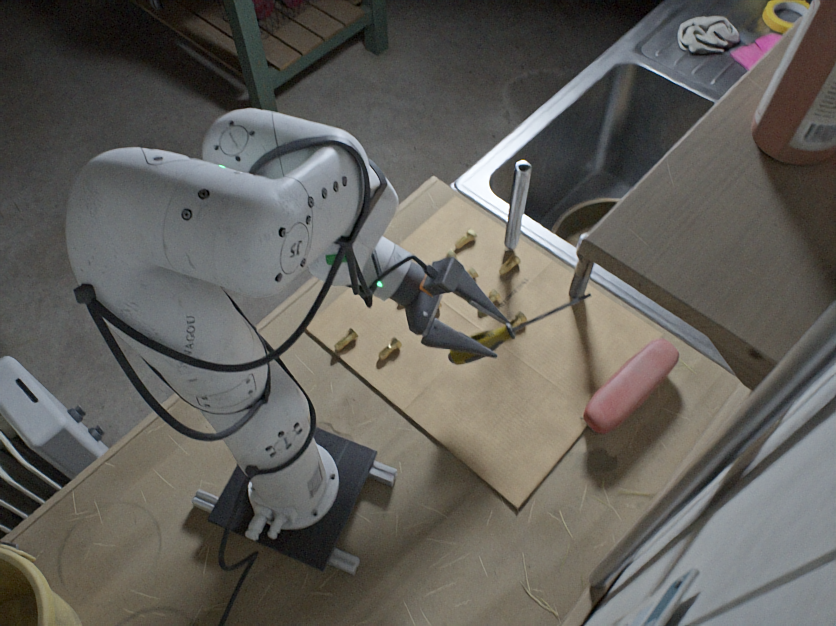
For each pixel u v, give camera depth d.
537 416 1.066
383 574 0.955
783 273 0.570
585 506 0.997
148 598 0.945
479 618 0.923
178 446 1.059
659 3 3.048
